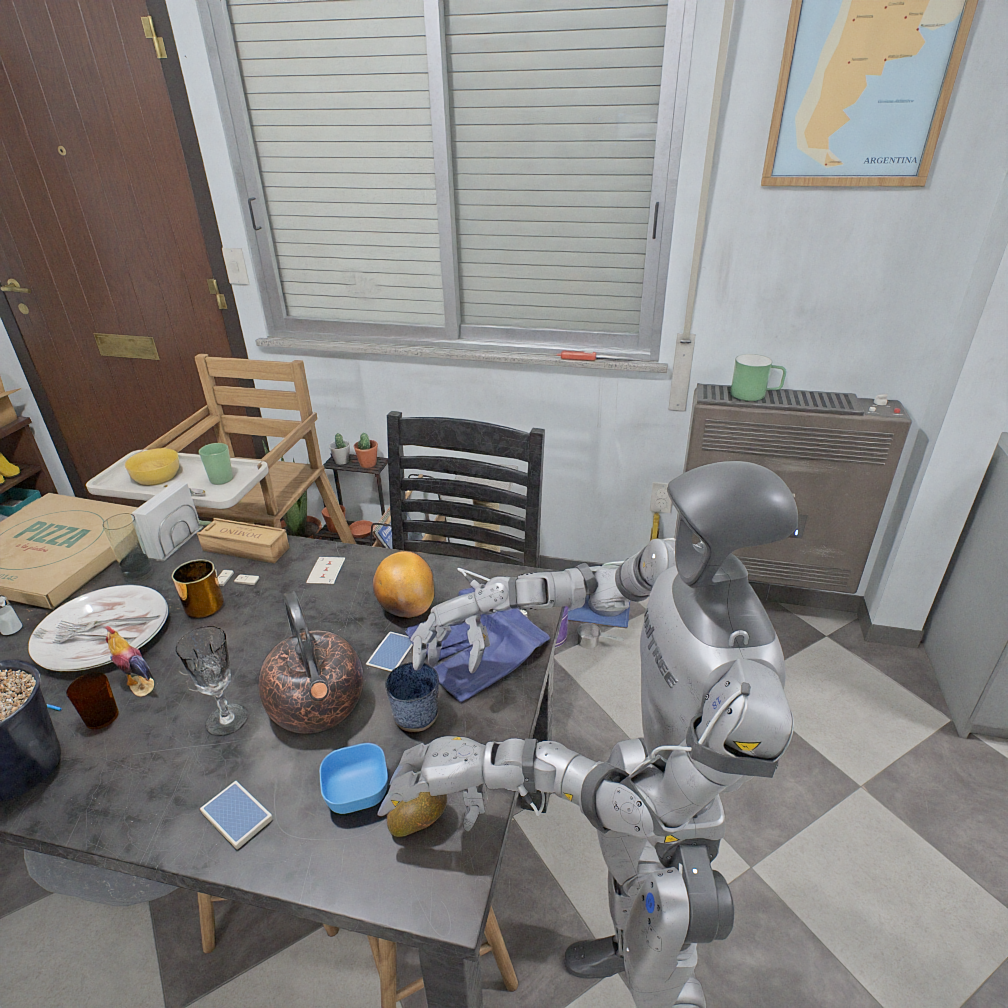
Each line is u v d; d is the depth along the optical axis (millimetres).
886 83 1708
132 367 2726
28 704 1041
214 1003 1501
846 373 2092
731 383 2190
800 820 1829
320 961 1565
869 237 1892
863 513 2132
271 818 1036
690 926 962
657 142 1933
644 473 2430
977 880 1691
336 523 2391
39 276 2607
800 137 1805
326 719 1133
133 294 2549
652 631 902
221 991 1520
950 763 1970
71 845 1015
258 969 1555
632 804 823
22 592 1455
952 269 1886
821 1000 1482
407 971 1543
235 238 2337
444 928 903
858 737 2050
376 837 1012
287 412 2660
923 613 2287
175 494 1623
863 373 2080
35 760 1084
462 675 1274
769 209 1914
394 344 2404
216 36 2037
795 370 2122
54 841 1021
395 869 971
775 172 1858
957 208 1812
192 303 2512
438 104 1988
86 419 2927
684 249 2018
